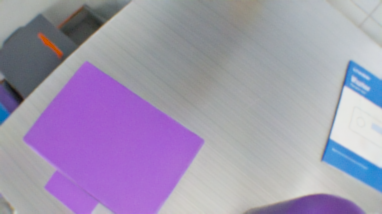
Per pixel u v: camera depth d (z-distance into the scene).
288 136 0.491
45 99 0.465
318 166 0.479
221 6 0.564
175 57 0.515
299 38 0.561
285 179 0.466
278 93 0.515
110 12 1.474
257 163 0.470
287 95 0.516
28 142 0.346
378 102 0.530
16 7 1.178
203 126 0.480
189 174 0.453
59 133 0.354
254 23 0.559
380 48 0.585
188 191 0.444
